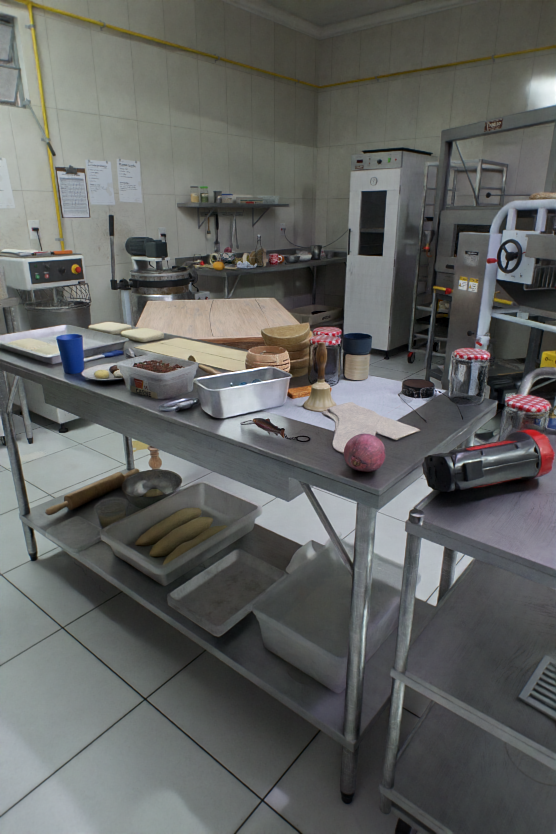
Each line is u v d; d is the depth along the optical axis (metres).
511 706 0.926
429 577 2.068
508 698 0.941
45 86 3.495
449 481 0.920
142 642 1.758
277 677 1.354
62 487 2.754
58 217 3.712
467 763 1.162
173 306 3.370
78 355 1.556
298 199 5.706
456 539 0.840
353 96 5.341
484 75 4.562
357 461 0.928
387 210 4.648
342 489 0.961
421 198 4.878
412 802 1.074
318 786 1.316
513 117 2.907
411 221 4.830
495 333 5.097
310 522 2.437
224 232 4.996
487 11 4.420
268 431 1.128
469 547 0.829
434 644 1.059
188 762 1.374
